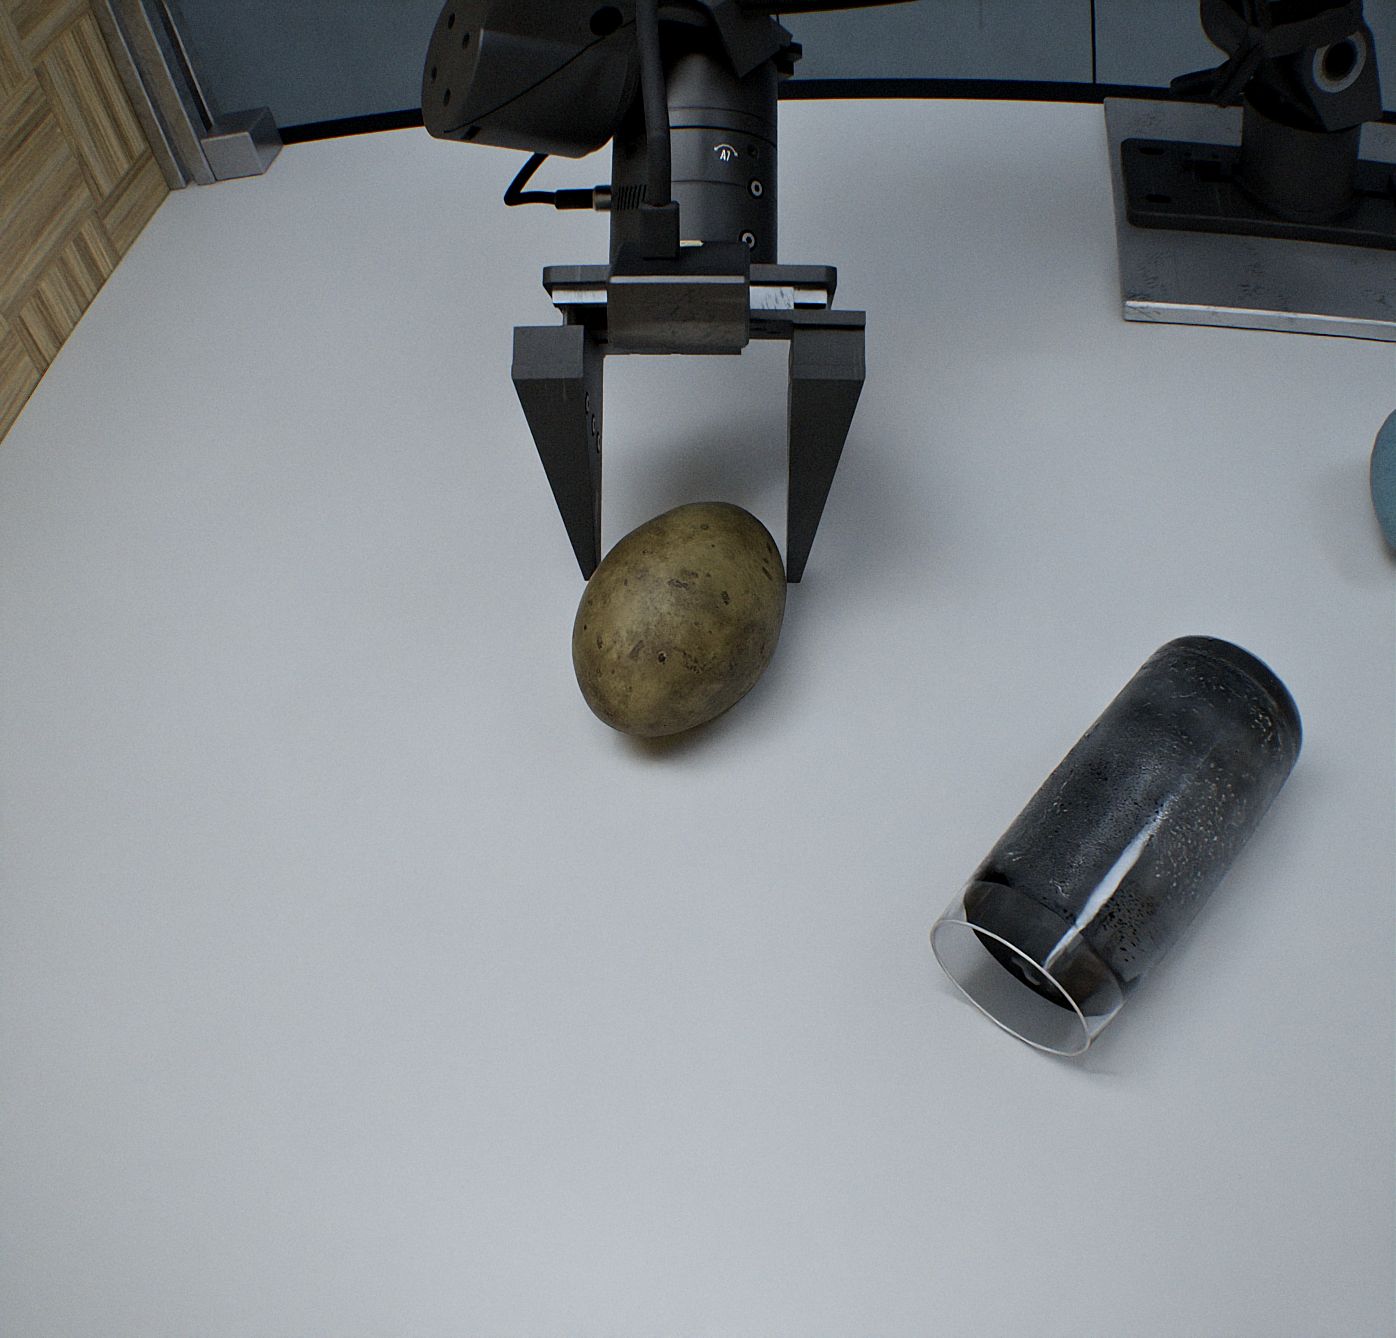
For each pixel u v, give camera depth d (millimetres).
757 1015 461
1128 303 624
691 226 474
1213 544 547
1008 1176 413
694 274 404
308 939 503
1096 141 729
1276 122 596
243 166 847
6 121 685
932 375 628
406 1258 425
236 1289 423
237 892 520
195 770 559
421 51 1727
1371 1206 381
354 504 638
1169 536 553
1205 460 574
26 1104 475
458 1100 457
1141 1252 390
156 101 812
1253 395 593
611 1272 414
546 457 497
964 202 706
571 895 499
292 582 614
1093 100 761
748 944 477
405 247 761
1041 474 583
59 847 547
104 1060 483
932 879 480
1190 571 541
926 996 455
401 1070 467
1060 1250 395
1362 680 497
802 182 737
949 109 766
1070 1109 423
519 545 604
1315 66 540
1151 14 1517
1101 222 682
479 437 650
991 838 486
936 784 503
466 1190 437
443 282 733
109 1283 427
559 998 475
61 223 757
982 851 484
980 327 644
